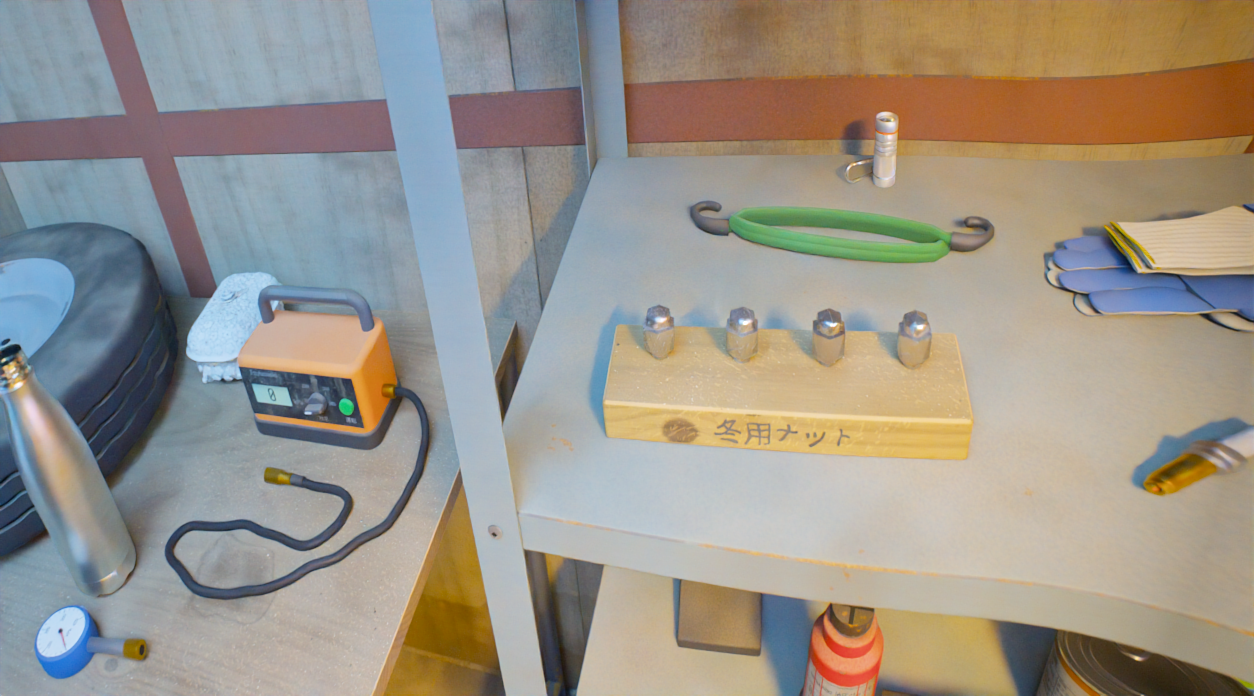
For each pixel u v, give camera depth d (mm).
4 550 935
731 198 791
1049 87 705
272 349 969
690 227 772
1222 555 425
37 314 1145
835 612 686
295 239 1189
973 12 709
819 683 711
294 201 1154
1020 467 489
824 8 769
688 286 709
